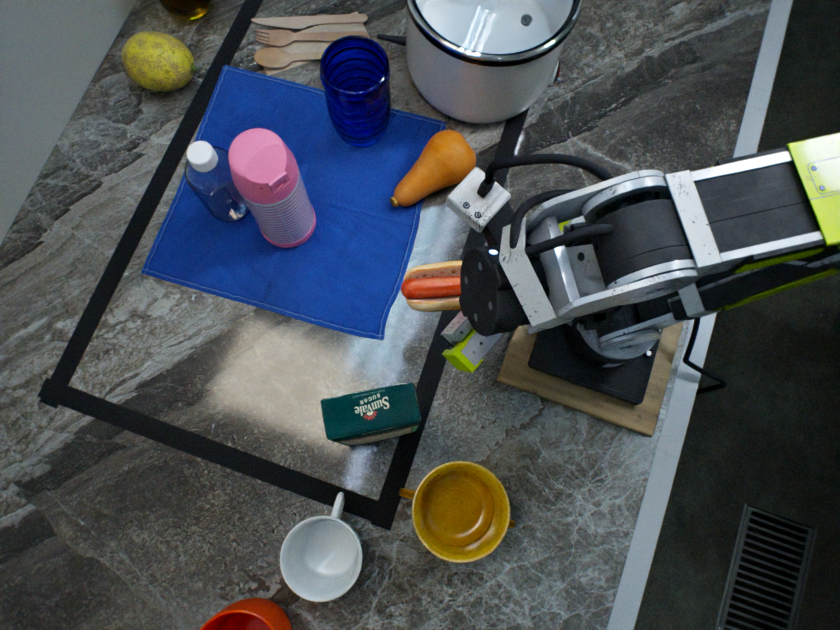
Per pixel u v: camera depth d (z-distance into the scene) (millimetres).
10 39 697
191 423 752
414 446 754
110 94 849
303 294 792
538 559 729
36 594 703
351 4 893
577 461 756
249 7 887
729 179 391
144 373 764
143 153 831
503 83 745
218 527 726
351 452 750
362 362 775
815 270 492
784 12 917
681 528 1593
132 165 826
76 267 792
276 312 786
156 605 705
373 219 818
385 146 842
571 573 726
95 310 780
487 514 726
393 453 751
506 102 788
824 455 1646
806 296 1746
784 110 1881
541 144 851
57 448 741
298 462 746
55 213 808
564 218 424
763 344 1710
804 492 1622
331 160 835
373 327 785
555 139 853
